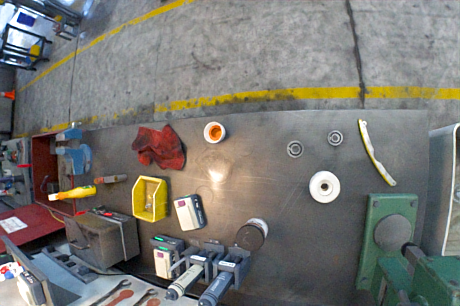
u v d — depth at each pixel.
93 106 2.215
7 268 0.448
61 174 1.333
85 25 2.350
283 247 0.580
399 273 0.360
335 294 0.521
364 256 0.465
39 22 3.151
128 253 0.713
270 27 1.440
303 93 1.382
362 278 0.463
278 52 1.430
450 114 0.997
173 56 1.764
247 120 0.609
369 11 1.160
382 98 1.183
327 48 1.300
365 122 0.481
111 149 0.829
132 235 0.742
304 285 0.557
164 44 1.801
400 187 0.458
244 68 1.530
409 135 0.445
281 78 1.433
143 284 0.640
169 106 1.786
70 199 1.292
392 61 1.136
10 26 2.013
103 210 0.797
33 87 3.064
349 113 0.505
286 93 1.425
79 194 0.796
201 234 0.678
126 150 0.793
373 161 0.477
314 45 1.332
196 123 0.670
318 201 0.503
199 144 0.668
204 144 0.662
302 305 0.543
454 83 0.969
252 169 0.608
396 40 1.110
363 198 0.497
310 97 1.366
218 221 0.653
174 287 0.437
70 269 0.629
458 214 0.620
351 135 0.506
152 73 1.855
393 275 0.359
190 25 1.694
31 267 0.429
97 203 0.886
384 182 0.475
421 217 0.434
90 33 2.286
